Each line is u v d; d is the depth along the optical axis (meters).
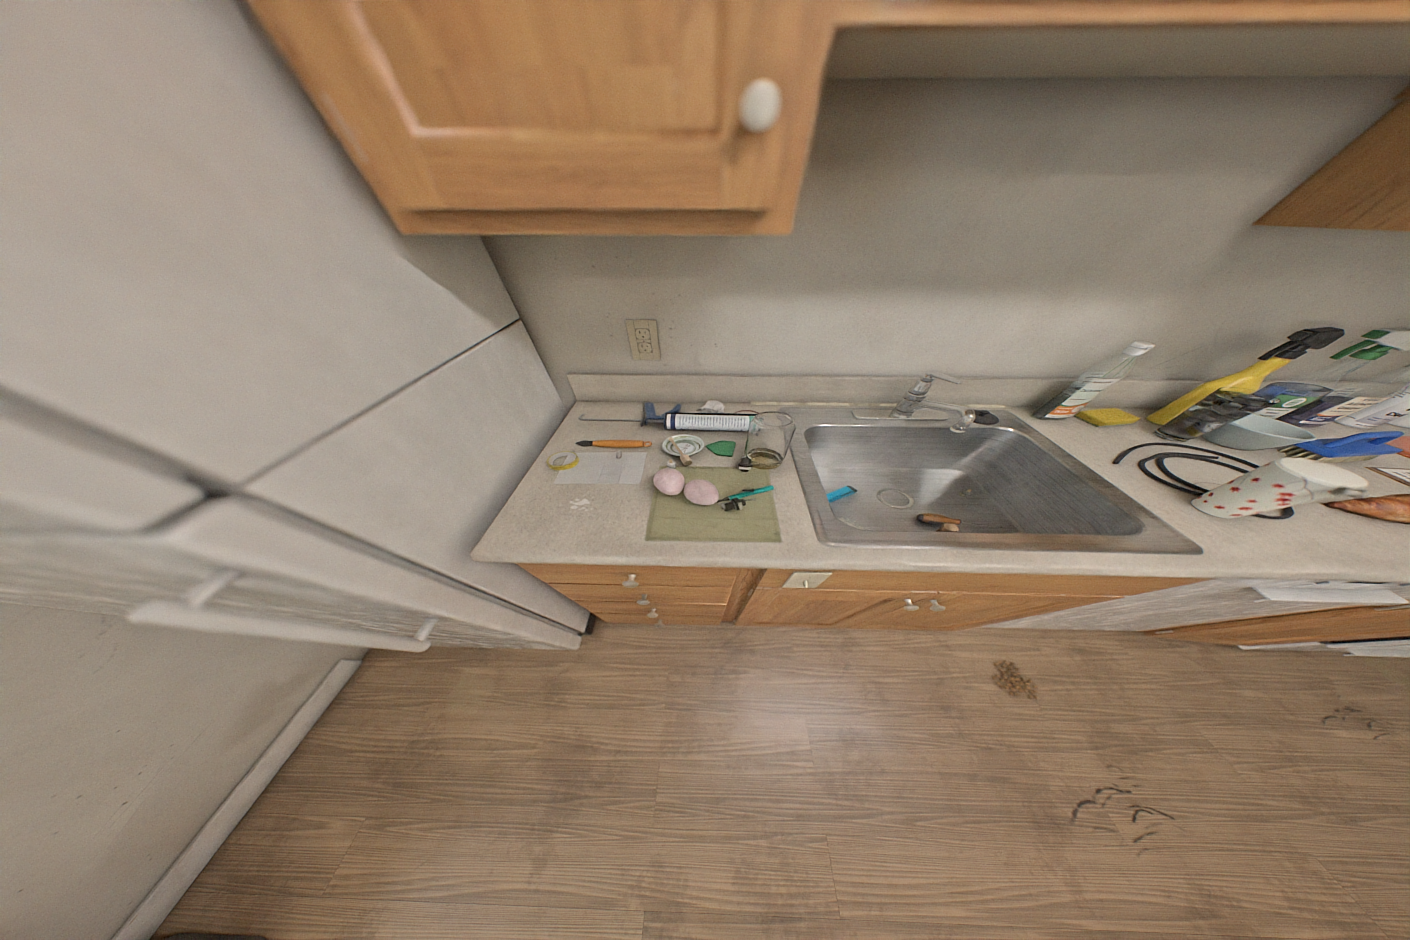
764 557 0.508
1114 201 0.525
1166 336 0.720
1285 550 0.521
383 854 0.795
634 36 0.247
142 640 0.689
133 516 0.227
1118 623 0.998
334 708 1.024
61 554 0.275
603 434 0.780
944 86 0.429
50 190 0.195
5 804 0.557
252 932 0.710
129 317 0.223
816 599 0.763
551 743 0.958
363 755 0.937
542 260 0.620
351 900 0.743
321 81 0.269
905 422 0.820
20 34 0.185
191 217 0.248
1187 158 0.481
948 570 0.506
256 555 0.290
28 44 0.187
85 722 0.628
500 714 1.012
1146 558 0.508
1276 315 0.674
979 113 0.448
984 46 0.337
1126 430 0.796
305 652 0.973
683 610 0.915
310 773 0.908
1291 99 0.431
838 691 1.061
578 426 0.808
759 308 0.689
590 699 1.043
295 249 0.310
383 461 0.401
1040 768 0.917
